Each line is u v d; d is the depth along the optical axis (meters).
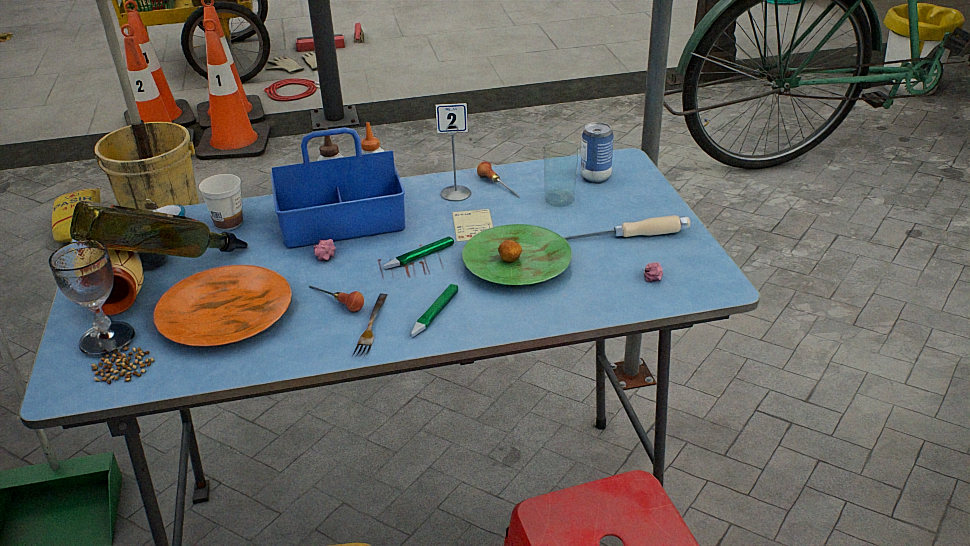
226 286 1.574
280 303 1.510
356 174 1.719
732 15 3.018
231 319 1.498
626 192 1.820
